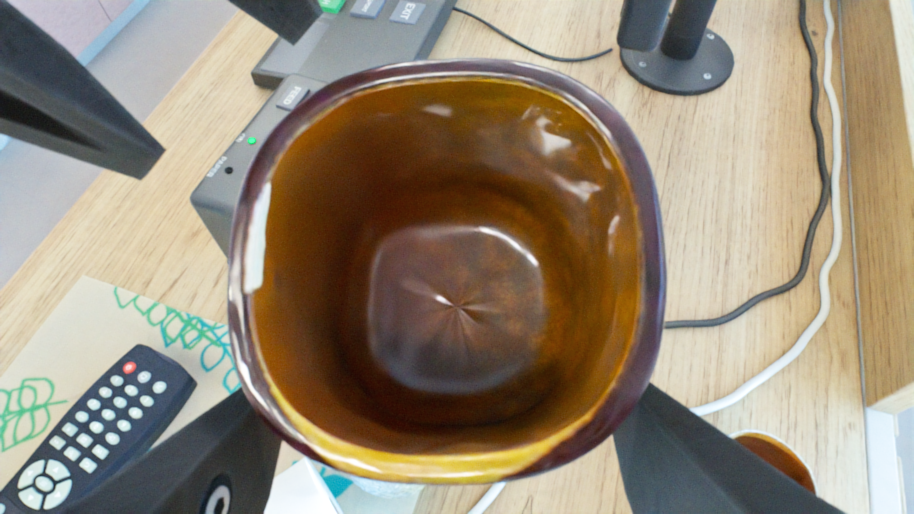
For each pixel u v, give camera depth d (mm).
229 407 86
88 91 70
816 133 560
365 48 601
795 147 555
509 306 130
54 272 489
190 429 80
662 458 82
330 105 84
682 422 83
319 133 86
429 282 132
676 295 470
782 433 409
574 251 116
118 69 1778
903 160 452
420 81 84
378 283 132
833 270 481
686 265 485
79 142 77
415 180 121
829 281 475
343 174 104
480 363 128
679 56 604
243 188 82
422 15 627
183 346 450
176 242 504
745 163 545
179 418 419
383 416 108
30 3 1518
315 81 459
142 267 491
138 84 1740
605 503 385
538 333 128
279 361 82
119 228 513
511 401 123
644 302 73
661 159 549
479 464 71
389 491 360
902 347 394
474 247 134
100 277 486
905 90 481
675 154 553
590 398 76
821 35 645
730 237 500
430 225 134
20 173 1554
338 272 123
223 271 487
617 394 71
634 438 90
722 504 68
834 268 482
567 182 101
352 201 114
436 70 84
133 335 455
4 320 465
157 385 408
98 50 1821
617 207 83
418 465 72
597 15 670
